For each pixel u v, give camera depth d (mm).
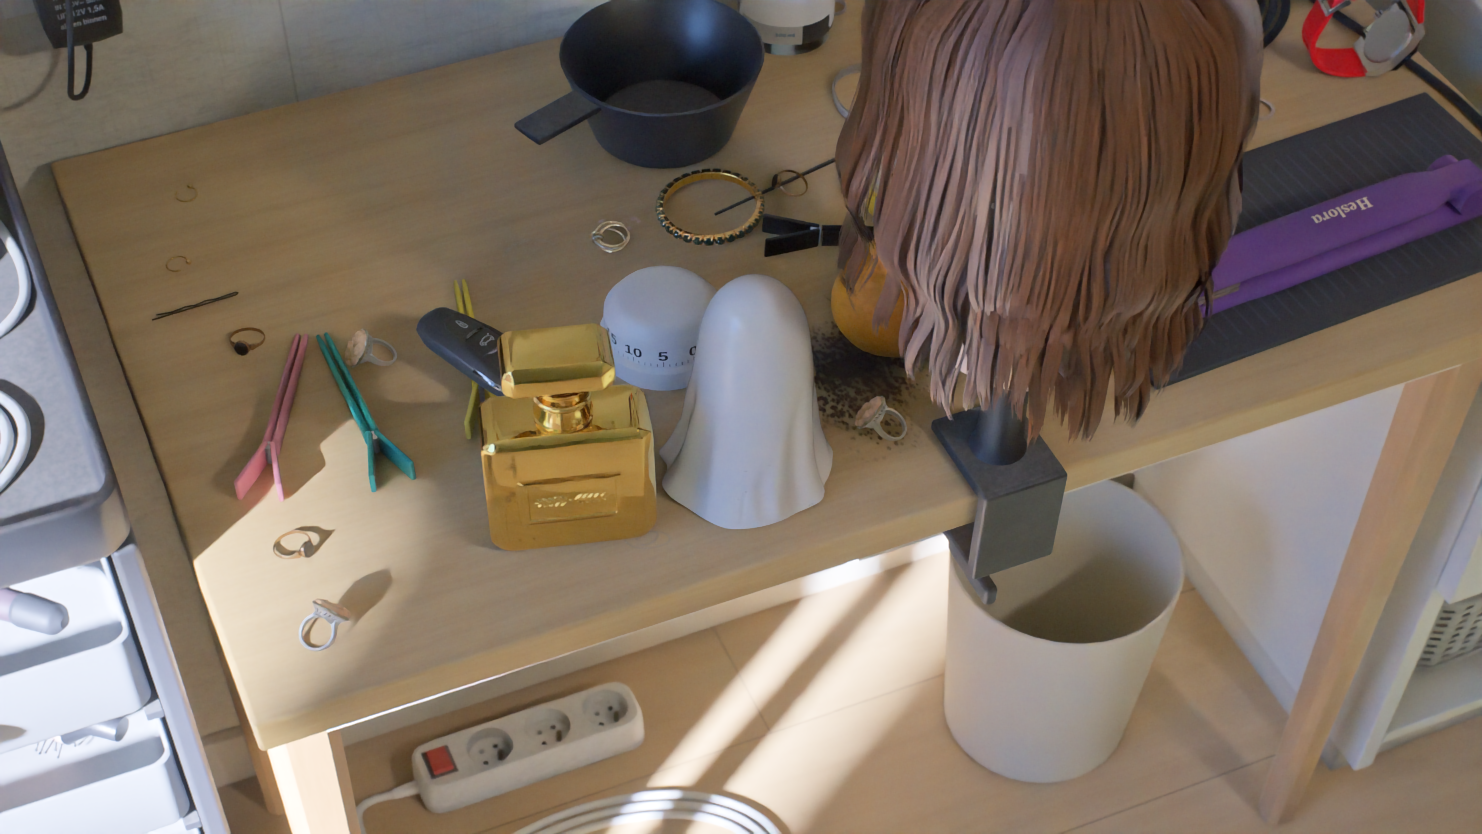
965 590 1814
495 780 1937
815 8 1438
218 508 1206
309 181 1383
